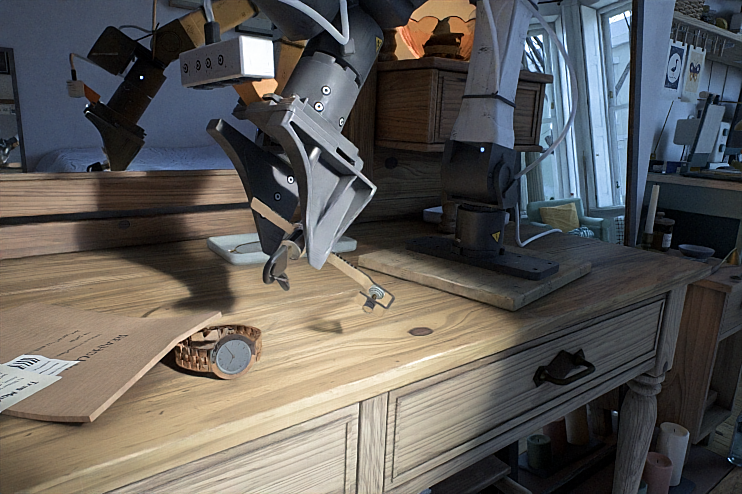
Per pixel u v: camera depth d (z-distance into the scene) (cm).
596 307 57.5
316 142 36.5
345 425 41.4
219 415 32.5
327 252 40.9
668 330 76.7
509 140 61.9
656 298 73.2
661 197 185.6
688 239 214.7
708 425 145.6
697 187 176.0
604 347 66.4
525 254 71.6
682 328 138.6
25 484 25.9
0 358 37.7
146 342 38.7
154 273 60.6
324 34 41.4
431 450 48.9
